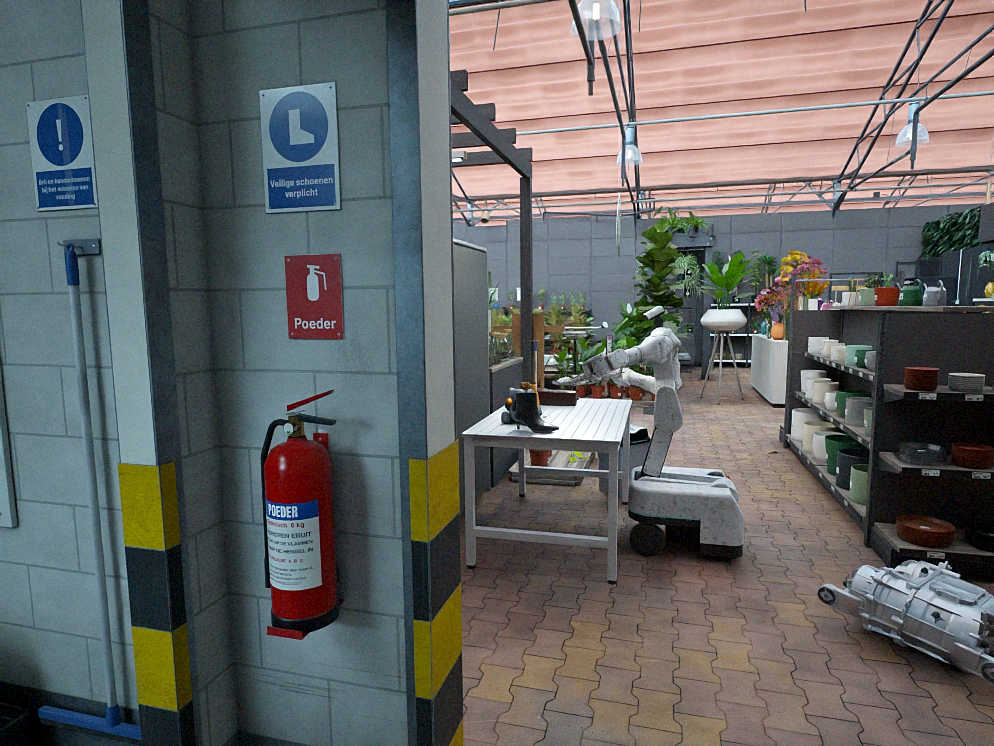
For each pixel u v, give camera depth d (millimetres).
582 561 3181
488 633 2489
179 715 1428
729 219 12874
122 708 1746
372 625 1489
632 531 3239
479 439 3002
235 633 1605
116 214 1305
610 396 8293
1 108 1607
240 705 1630
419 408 1380
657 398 3253
